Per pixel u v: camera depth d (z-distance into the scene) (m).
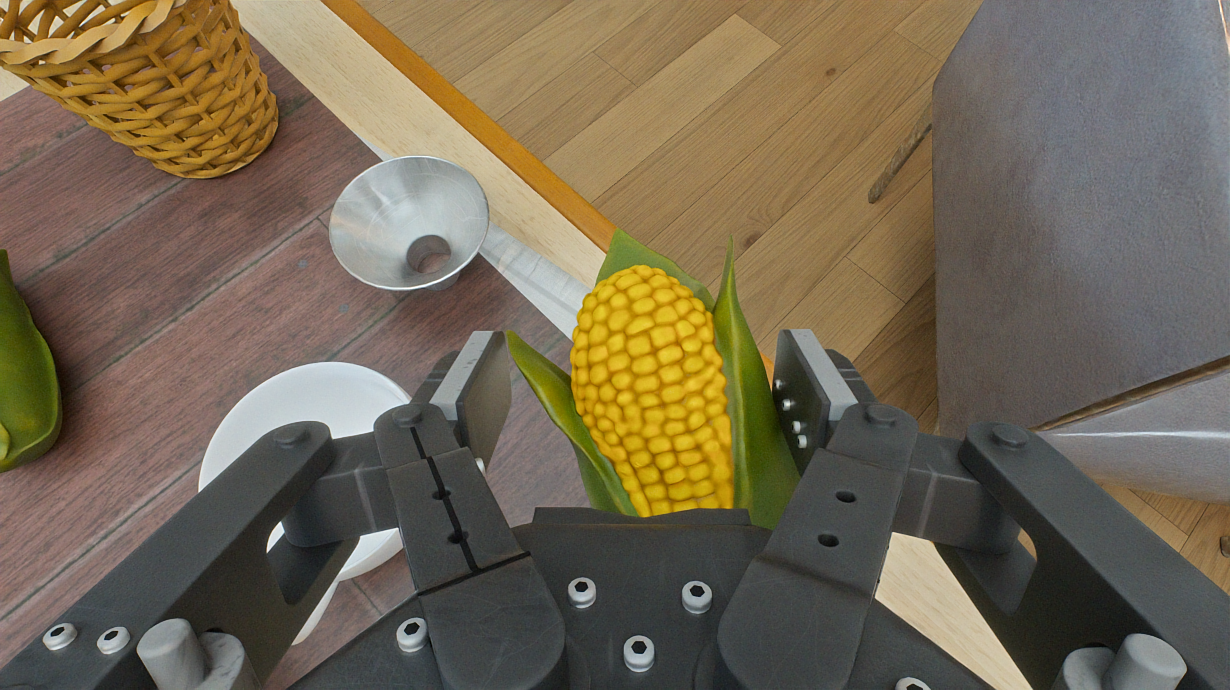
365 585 0.310
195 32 0.313
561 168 1.321
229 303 0.366
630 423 0.126
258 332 0.359
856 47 1.468
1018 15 0.779
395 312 0.366
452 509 0.075
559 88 1.404
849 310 1.209
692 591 0.068
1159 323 0.489
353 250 0.325
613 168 1.324
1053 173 0.650
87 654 0.063
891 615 0.067
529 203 0.399
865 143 1.362
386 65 0.440
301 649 0.298
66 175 0.397
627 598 0.069
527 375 0.136
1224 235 0.450
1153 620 0.064
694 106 1.392
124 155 0.404
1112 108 0.580
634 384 0.125
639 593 0.070
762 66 1.440
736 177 1.321
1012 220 0.711
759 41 1.469
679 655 0.062
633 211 1.284
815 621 0.056
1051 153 0.660
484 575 0.062
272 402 0.290
